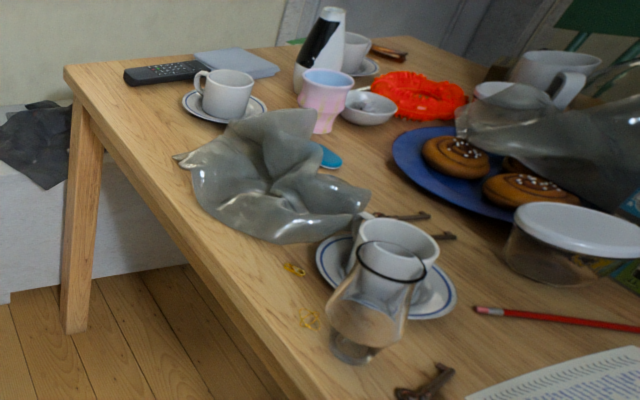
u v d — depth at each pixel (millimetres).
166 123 1029
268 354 721
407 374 590
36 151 1497
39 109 1601
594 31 1226
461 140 913
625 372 612
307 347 616
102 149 1290
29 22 1681
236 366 1519
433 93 1088
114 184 1536
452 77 1218
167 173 893
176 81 1180
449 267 726
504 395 576
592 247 657
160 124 1026
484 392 577
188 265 1838
